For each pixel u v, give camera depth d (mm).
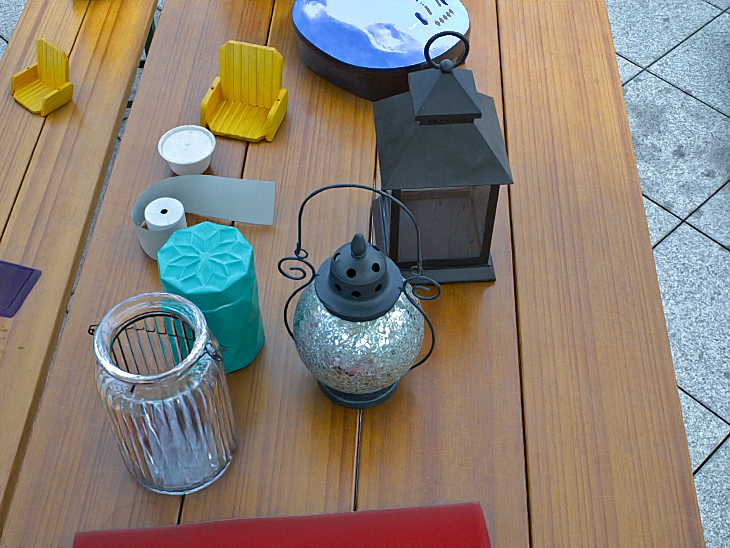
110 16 2002
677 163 2420
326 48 1357
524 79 1417
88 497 988
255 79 1341
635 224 1235
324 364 972
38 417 1048
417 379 1083
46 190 1680
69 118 1799
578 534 966
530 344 1115
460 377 1085
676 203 2332
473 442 1033
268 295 1158
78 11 2013
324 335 959
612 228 1230
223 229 1033
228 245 1020
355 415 1053
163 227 1154
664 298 2147
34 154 1737
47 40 1803
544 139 1335
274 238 1216
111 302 1149
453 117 1013
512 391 1074
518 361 1101
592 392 1073
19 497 987
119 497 988
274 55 1314
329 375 980
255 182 1212
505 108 1377
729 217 2304
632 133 2489
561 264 1192
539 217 1242
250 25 1496
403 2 1312
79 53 1923
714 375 2017
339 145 1324
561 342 1117
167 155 1262
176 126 1347
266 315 1139
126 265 1186
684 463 1018
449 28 1313
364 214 1243
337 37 1337
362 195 1264
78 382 1077
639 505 987
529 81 1414
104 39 1952
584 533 967
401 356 975
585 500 990
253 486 998
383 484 1000
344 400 1049
